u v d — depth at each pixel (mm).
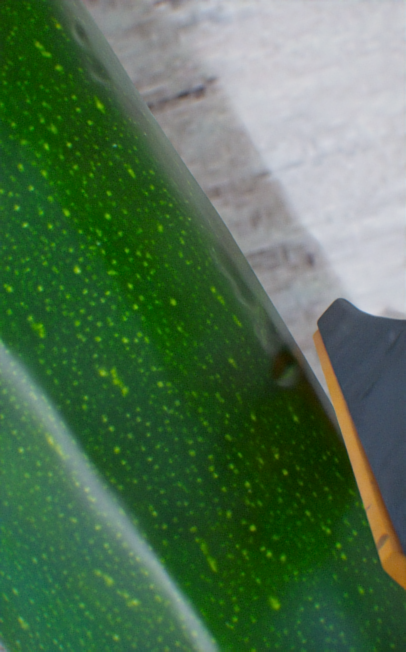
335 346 125
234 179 158
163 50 161
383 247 153
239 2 158
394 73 153
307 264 156
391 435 90
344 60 155
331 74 155
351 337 122
